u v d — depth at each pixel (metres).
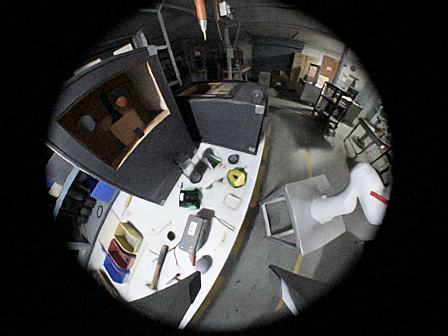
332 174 1.111
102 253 0.266
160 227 0.390
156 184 0.400
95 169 0.159
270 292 0.476
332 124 1.809
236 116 0.434
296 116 2.066
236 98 0.402
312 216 0.389
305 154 1.414
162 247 0.321
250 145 0.552
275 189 1.190
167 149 0.414
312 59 1.682
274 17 0.682
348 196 0.201
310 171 1.230
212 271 0.277
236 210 0.427
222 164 0.565
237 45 3.050
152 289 0.188
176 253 0.330
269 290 0.496
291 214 0.450
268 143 1.645
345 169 1.084
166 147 0.405
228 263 0.772
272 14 0.596
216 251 0.330
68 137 0.080
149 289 0.182
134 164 0.281
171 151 0.441
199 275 0.067
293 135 1.694
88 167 0.139
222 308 0.419
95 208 0.445
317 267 0.492
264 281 0.580
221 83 0.596
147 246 0.343
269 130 1.834
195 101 0.446
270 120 2.023
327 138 1.549
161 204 0.453
